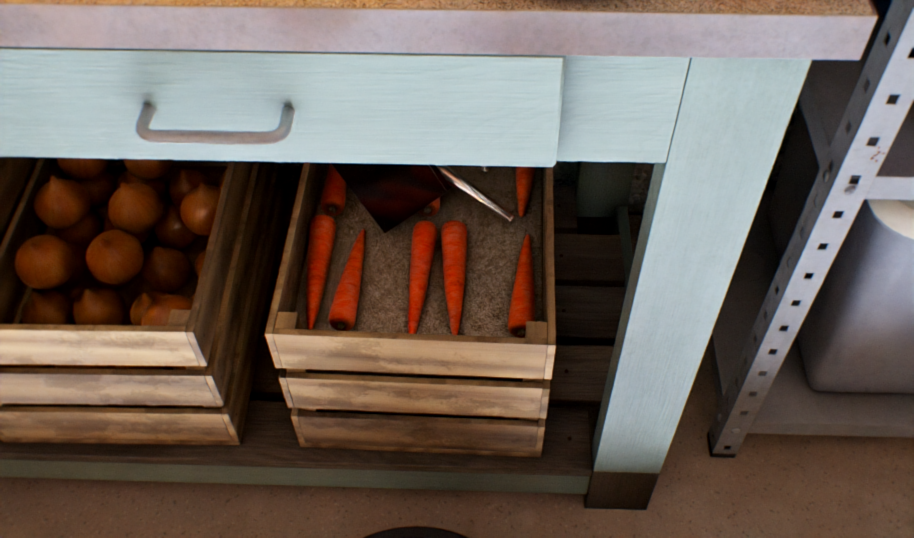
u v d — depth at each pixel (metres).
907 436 1.276
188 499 1.301
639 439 1.122
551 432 1.230
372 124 0.698
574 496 1.299
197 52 0.649
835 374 1.240
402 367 1.048
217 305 1.106
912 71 0.773
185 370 1.089
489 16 0.606
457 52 0.630
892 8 0.761
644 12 0.600
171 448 1.220
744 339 1.348
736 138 0.724
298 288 1.134
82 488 1.313
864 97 0.814
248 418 1.248
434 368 1.046
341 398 1.112
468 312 1.108
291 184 1.530
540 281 1.137
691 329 0.933
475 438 1.174
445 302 1.118
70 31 0.628
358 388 1.091
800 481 1.311
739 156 0.739
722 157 0.741
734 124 0.712
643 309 0.909
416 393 1.093
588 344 1.464
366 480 1.253
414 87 0.668
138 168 1.298
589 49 0.624
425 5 0.607
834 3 0.605
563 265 1.414
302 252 1.150
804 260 0.975
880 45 0.783
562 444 1.219
